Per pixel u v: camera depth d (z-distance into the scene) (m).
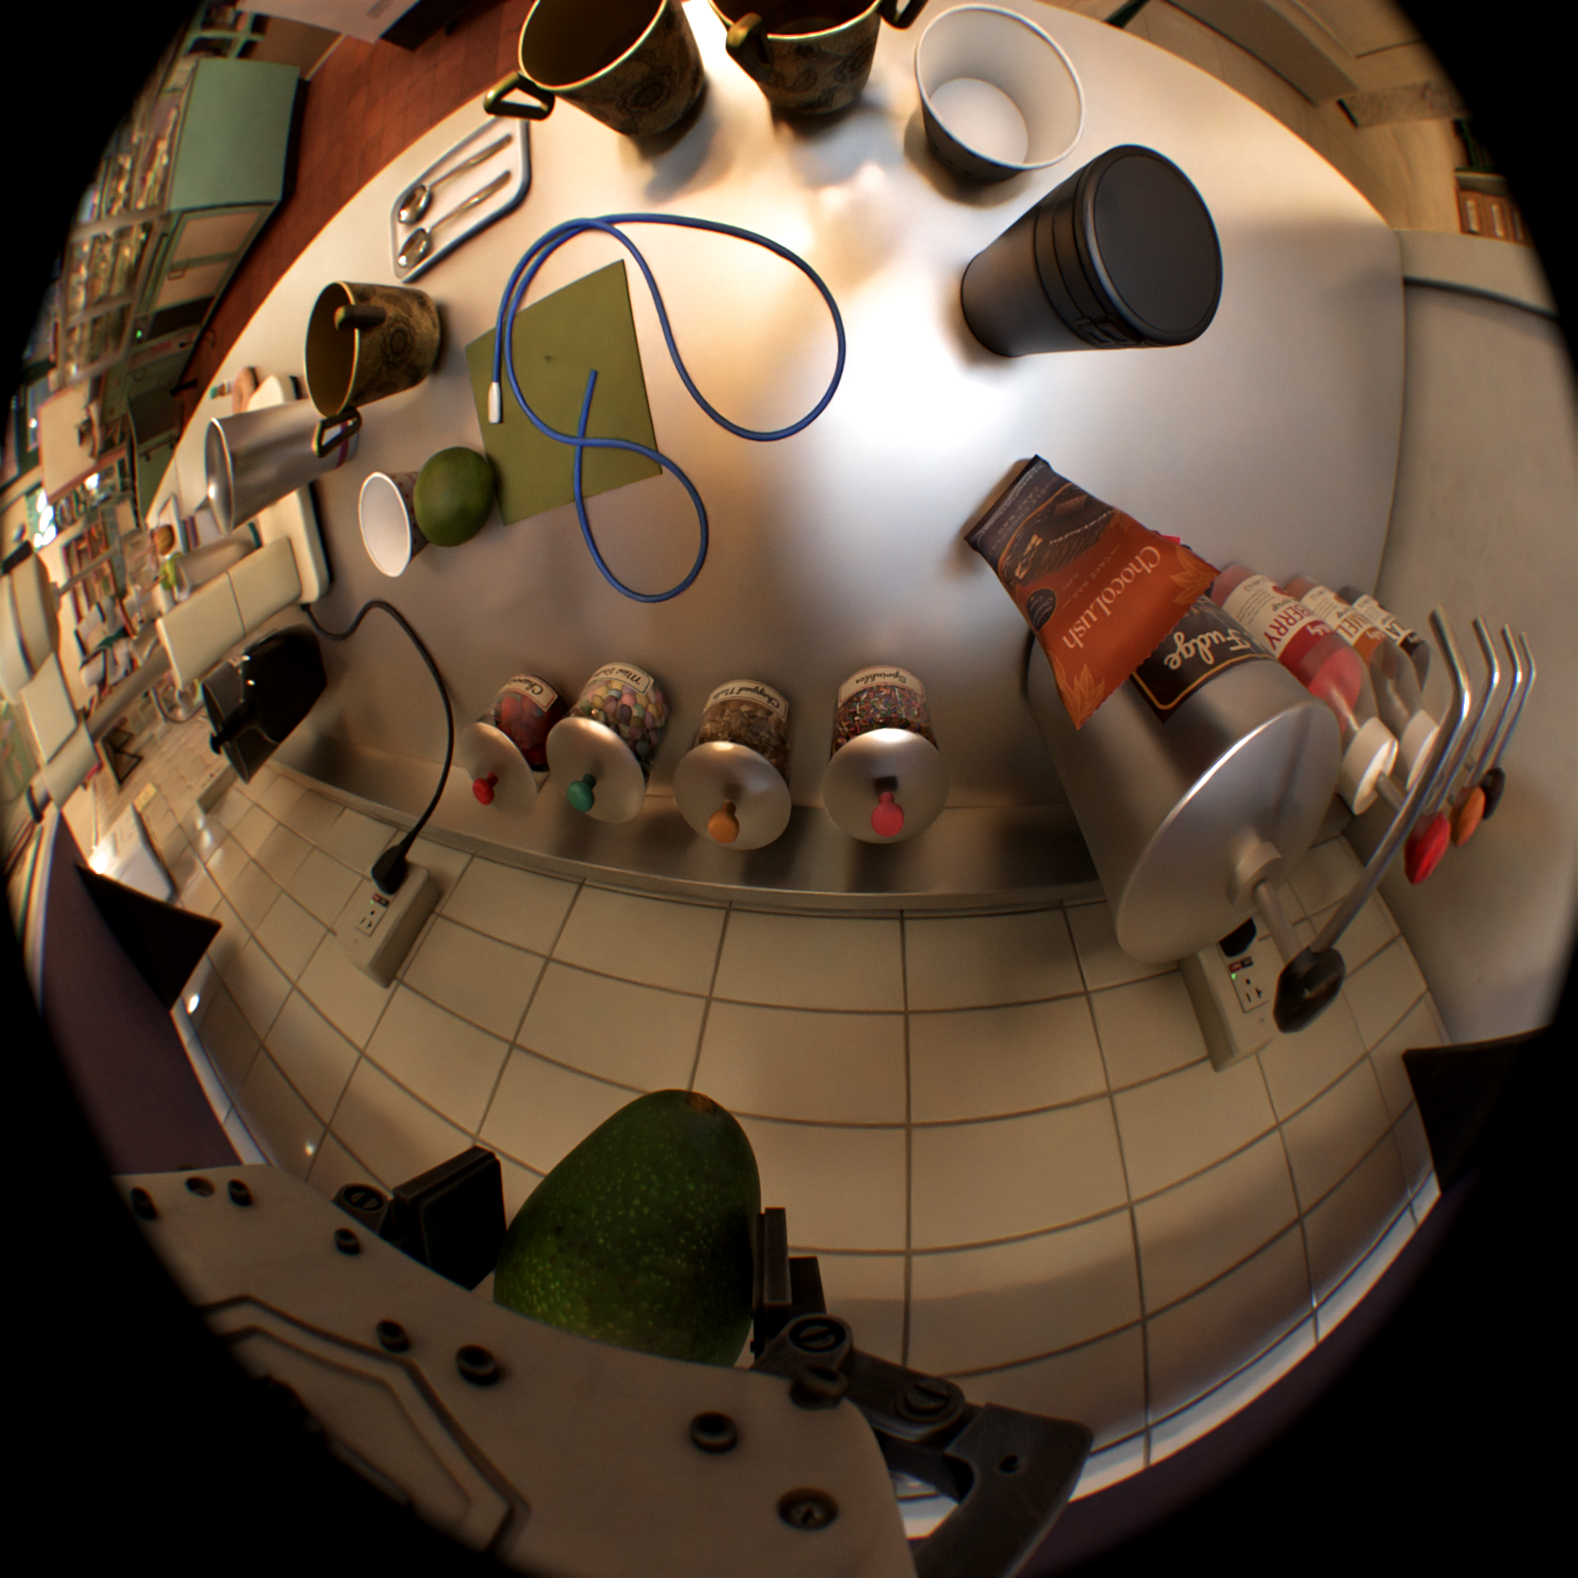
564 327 0.285
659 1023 0.305
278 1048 0.179
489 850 0.410
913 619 0.357
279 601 0.340
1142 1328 0.078
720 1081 0.270
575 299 0.276
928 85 0.183
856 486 0.321
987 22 0.134
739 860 0.395
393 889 0.328
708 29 0.184
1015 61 0.155
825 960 0.349
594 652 0.401
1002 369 0.274
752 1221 0.077
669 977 0.338
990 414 0.288
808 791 0.437
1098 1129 0.202
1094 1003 0.280
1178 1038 0.232
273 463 0.221
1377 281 0.129
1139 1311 0.088
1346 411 0.205
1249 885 0.151
